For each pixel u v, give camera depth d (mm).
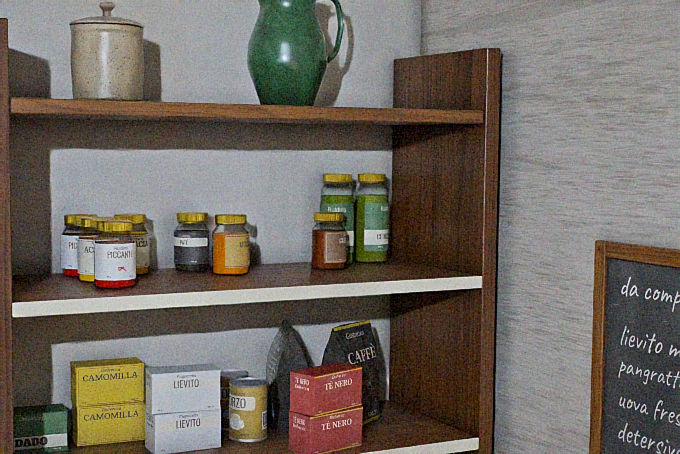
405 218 2397
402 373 2427
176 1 2190
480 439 2173
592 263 1968
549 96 2062
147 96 2178
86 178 2134
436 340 2299
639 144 1855
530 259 2126
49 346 2126
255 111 1903
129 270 1904
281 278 2069
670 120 1791
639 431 1857
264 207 2312
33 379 2117
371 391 2269
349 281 2035
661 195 1813
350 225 2297
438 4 2389
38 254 2103
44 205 2101
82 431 2081
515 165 2160
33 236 2096
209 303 1888
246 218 2122
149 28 2169
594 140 1954
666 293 1792
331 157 2376
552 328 2073
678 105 1775
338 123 2278
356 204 2357
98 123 2137
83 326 2154
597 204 1952
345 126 2386
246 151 2284
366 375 2248
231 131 2265
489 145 2129
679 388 1773
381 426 2245
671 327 1785
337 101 2373
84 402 2079
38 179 2092
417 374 2371
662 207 1812
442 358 2281
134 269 1918
